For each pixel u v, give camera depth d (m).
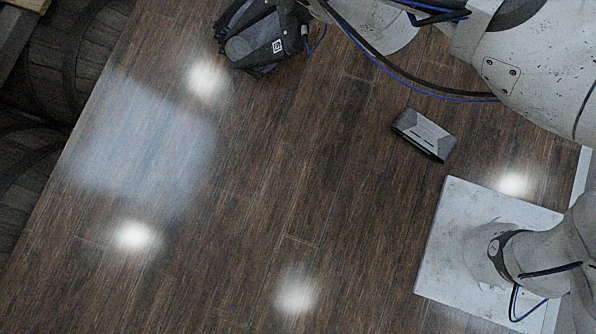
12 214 1.037
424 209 0.860
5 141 1.139
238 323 0.812
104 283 0.829
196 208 0.861
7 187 1.053
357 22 0.379
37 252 0.843
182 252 0.842
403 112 0.874
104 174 0.878
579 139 0.250
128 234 0.850
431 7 0.253
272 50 0.562
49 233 0.851
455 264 0.820
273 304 0.820
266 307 0.819
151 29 0.951
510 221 0.839
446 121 0.902
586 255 0.484
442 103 0.911
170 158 0.885
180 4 0.965
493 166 0.880
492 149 0.888
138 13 0.960
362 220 0.855
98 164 0.882
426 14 0.275
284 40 0.536
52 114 1.293
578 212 0.520
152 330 0.810
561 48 0.226
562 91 0.233
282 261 0.838
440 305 0.819
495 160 0.883
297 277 0.831
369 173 0.877
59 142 1.235
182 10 0.962
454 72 0.927
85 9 1.148
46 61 1.144
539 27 0.230
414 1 0.260
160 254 0.841
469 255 0.804
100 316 0.815
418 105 0.910
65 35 1.129
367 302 0.820
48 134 1.260
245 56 0.610
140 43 0.944
